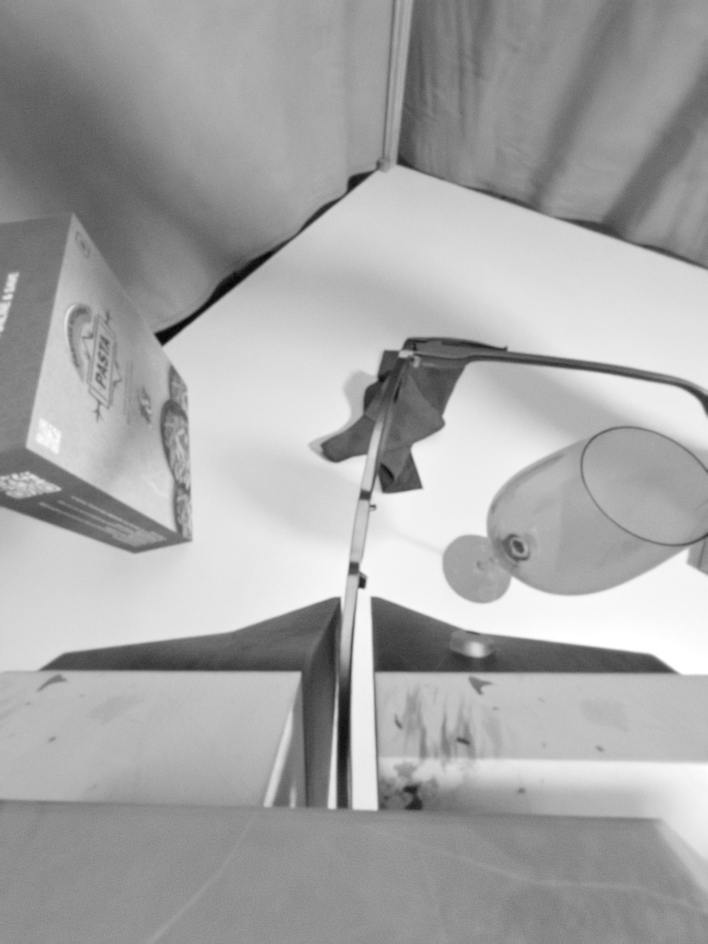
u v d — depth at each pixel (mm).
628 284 537
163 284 462
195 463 411
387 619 69
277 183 520
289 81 455
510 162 604
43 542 372
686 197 513
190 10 344
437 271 555
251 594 347
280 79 439
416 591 346
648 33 427
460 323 505
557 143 550
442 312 515
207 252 504
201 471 406
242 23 378
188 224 453
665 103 471
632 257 564
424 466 406
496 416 435
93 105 316
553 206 603
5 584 354
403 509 383
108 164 348
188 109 389
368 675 316
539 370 466
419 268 558
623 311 512
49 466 197
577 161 545
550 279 544
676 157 490
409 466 405
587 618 334
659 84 457
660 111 478
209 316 517
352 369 470
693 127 464
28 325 216
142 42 329
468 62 534
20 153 304
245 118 436
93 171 344
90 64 300
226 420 437
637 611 336
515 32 486
